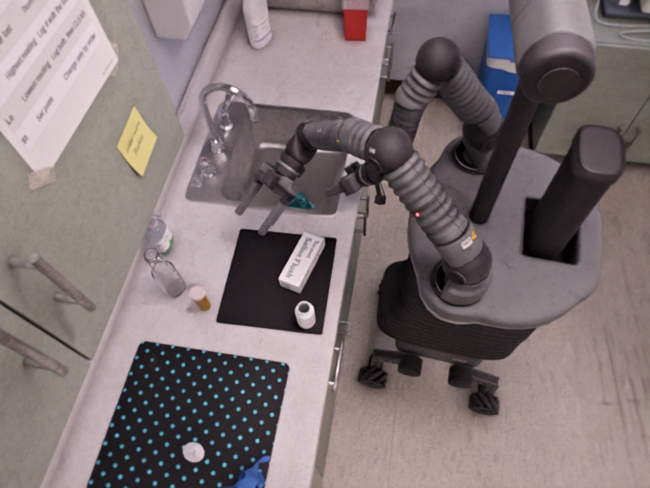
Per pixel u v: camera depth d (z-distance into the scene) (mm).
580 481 1921
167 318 1337
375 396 2106
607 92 2233
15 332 563
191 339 1306
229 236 1460
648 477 1921
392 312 1705
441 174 1362
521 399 2081
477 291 1112
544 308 1159
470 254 1040
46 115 567
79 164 639
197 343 1300
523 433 2015
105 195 705
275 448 1165
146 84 777
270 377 1246
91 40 628
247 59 1843
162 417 1206
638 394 2077
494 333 1533
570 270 1203
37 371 609
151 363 1274
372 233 2509
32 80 540
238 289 1369
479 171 1344
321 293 1355
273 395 1224
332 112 1692
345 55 1837
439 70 1015
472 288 1101
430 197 986
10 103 514
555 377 2122
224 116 1621
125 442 1180
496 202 1307
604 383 2103
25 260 539
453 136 2812
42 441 635
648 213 2517
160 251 1403
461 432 2024
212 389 1236
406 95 1083
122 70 708
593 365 2143
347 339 2236
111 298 755
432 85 1052
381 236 2499
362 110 1696
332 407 1884
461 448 1994
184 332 1316
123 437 1186
